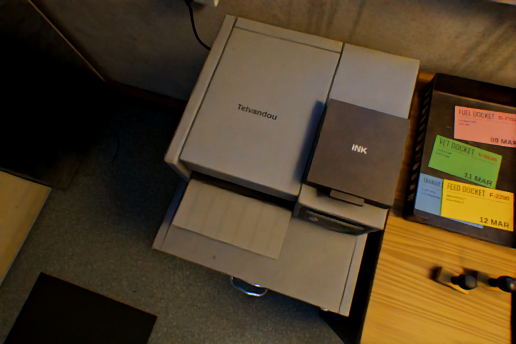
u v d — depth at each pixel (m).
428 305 0.648
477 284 0.635
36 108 1.201
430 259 0.673
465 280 0.592
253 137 0.610
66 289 1.396
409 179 0.716
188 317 1.346
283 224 0.664
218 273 1.392
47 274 1.423
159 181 1.523
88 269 1.421
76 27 1.196
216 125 0.620
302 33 0.672
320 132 0.573
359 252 0.712
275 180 0.584
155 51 1.172
